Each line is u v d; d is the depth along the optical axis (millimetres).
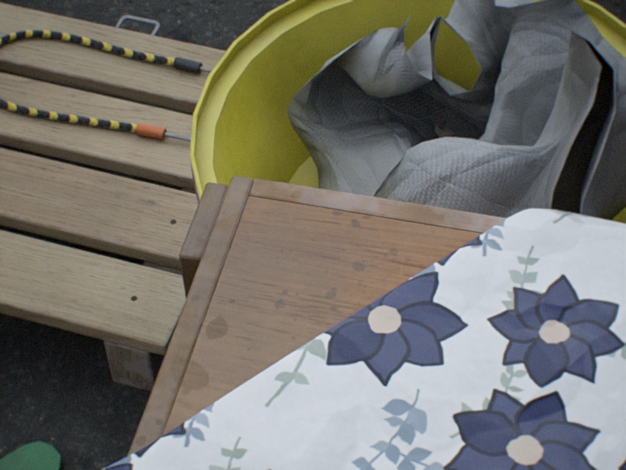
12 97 1621
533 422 717
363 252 784
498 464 704
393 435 715
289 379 736
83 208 1524
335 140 1191
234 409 726
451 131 1225
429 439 713
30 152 1685
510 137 1105
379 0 1220
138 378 1475
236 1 1820
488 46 1170
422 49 1162
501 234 784
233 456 712
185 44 1660
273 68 1196
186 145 1570
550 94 1109
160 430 724
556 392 726
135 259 1588
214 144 1128
